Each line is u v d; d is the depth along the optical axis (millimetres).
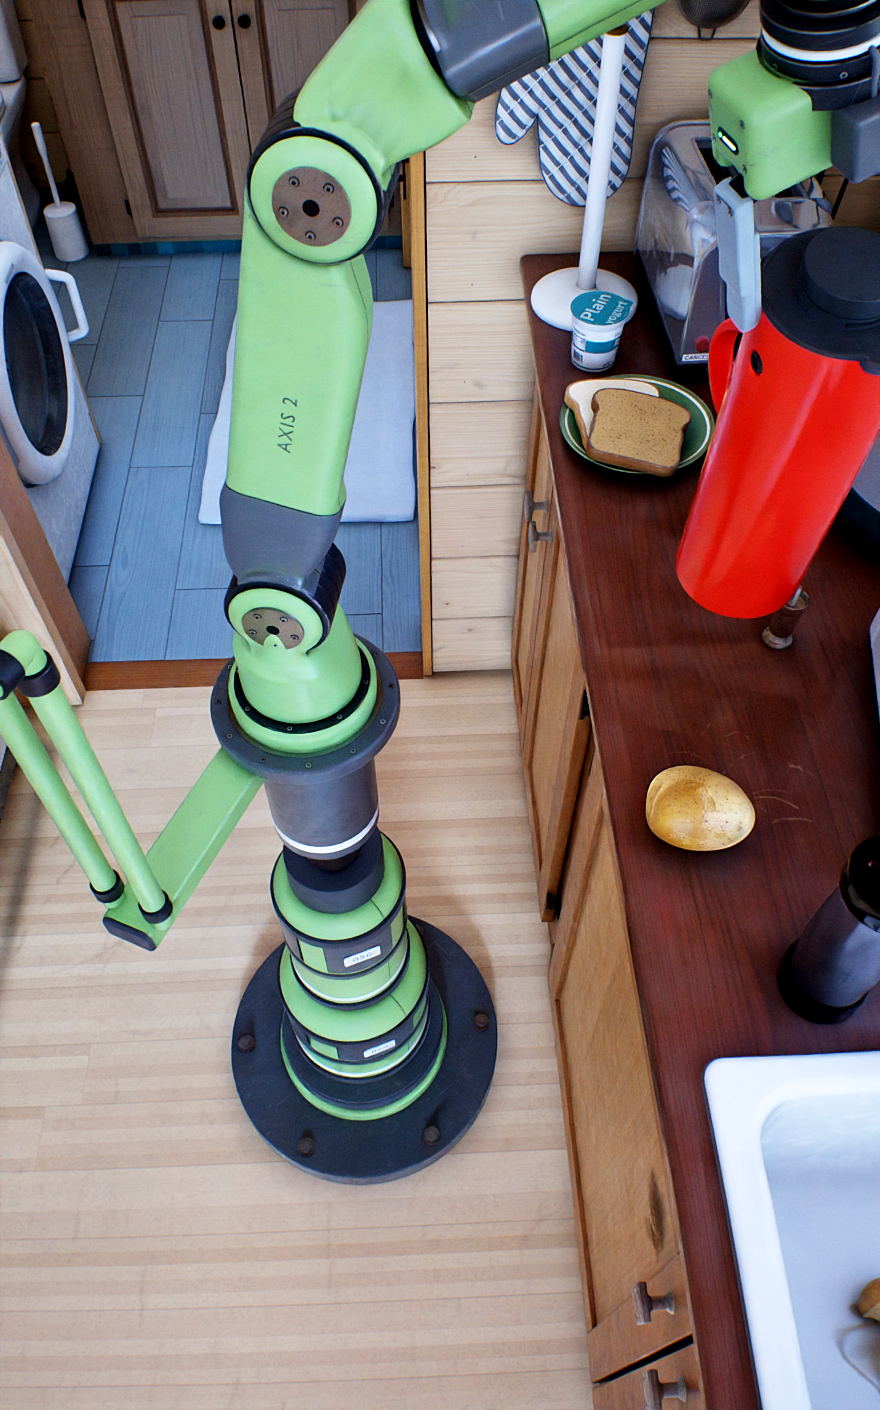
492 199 1333
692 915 812
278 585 752
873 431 629
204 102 2716
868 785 883
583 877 1231
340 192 508
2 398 1826
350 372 608
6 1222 1512
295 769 866
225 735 888
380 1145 1530
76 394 2364
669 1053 748
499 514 1770
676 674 957
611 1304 1181
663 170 1209
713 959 790
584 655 981
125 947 1770
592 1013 1245
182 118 2743
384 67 470
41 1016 1700
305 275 558
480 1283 1461
